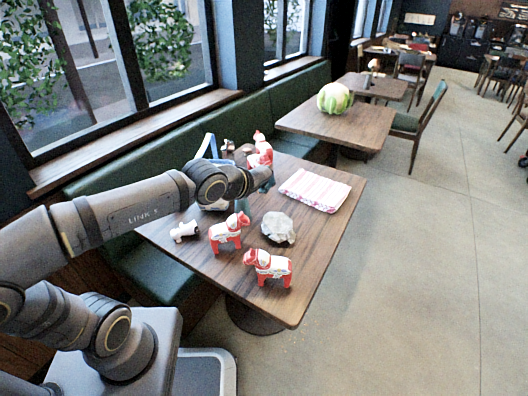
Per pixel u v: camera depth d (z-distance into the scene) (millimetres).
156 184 333
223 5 1318
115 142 1032
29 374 919
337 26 3312
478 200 2020
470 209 1931
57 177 827
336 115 1580
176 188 345
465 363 1053
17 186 736
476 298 1317
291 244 752
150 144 1090
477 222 1810
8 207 728
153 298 939
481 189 2145
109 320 407
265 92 1726
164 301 899
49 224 240
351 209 874
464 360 1064
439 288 1386
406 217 1873
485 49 6043
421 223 1818
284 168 1086
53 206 262
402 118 2303
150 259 1046
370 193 2113
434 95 2121
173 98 1366
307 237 774
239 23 1396
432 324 1220
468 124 3380
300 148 1816
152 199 322
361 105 1741
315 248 739
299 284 645
